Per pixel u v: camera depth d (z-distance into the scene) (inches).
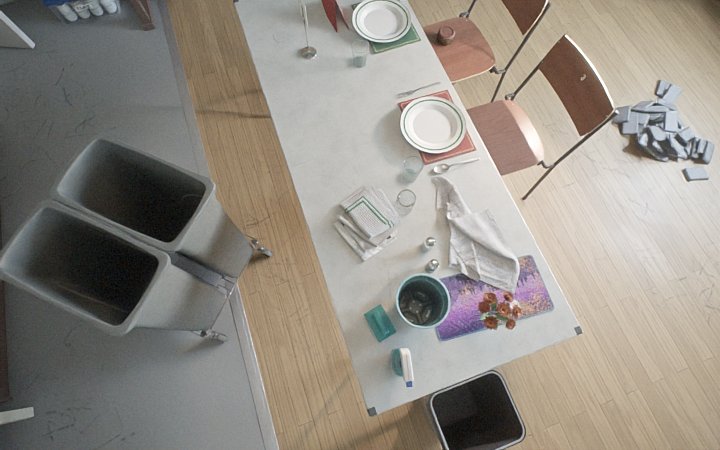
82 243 57.22
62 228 52.89
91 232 57.38
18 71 97.98
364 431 71.02
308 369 74.55
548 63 66.15
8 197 86.33
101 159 54.58
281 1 67.74
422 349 48.32
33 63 98.85
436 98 59.80
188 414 71.82
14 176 88.08
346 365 74.83
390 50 64.20
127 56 99.75
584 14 105.36
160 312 51.01
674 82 97.85
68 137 91.58
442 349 48.33
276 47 64.29
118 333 43.64
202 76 97.74
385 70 62.81
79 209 48.67
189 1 106.22
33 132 92.00
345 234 52.93
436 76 62.46
